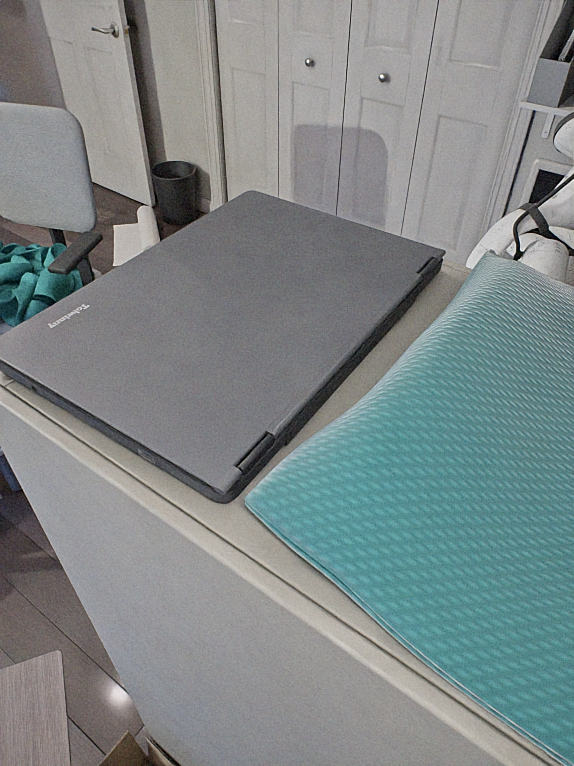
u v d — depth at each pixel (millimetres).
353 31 2354
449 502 313
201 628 424
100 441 384
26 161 1943
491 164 2321
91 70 3142
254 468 349
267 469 368
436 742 283
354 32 2354
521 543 317
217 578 341
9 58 4164
